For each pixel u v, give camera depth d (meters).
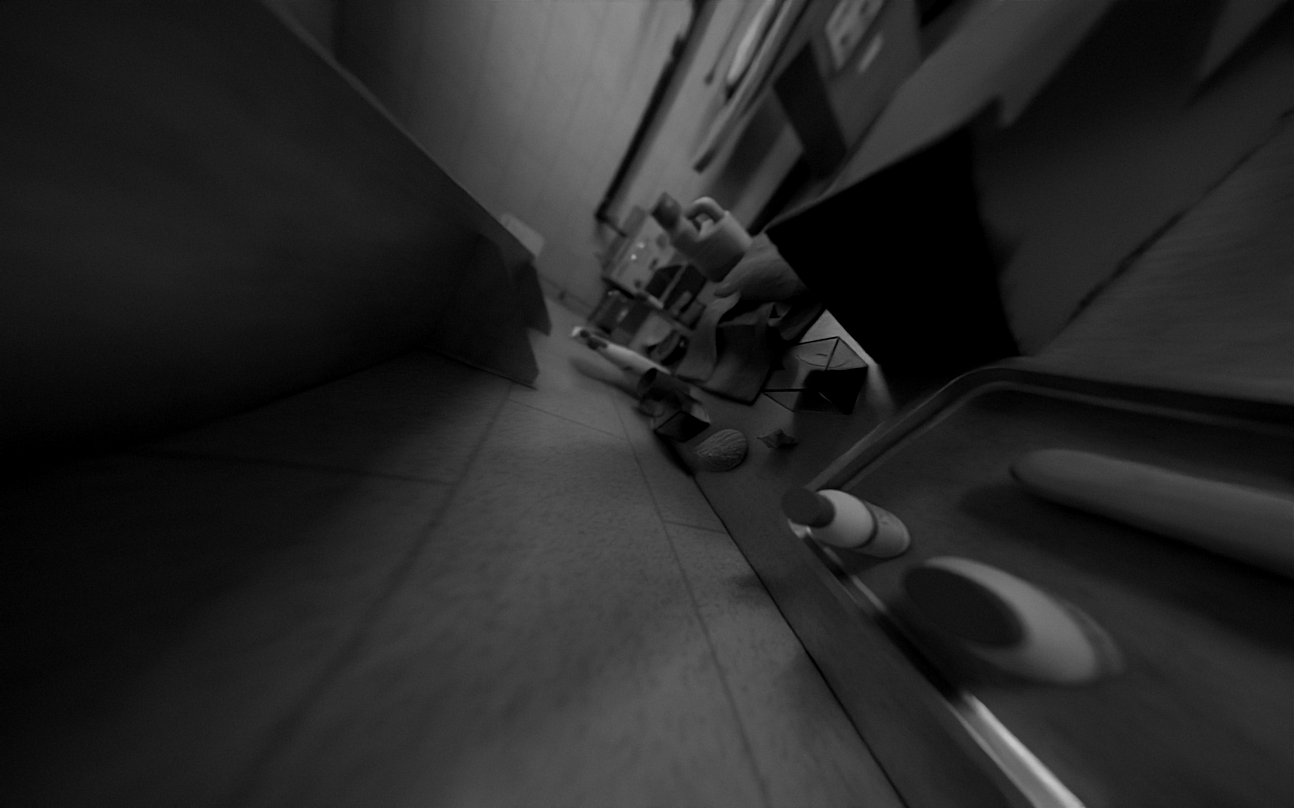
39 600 0.125
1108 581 0.192
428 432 0.260
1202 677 0.173
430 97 1.892
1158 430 0.204
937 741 0.212
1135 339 0.230
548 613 0.178
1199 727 0.171
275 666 0.125
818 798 0.188
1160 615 0.181
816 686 0.249
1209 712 0.170
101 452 0.163
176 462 0.168
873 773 0.221
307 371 0.224
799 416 0.390
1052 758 0.187
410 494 0.200
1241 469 0.187
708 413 0.551
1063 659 0.140
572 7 1.916
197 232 0.131
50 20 0.097
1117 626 0.186
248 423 0.199
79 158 0.106
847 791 0.201
